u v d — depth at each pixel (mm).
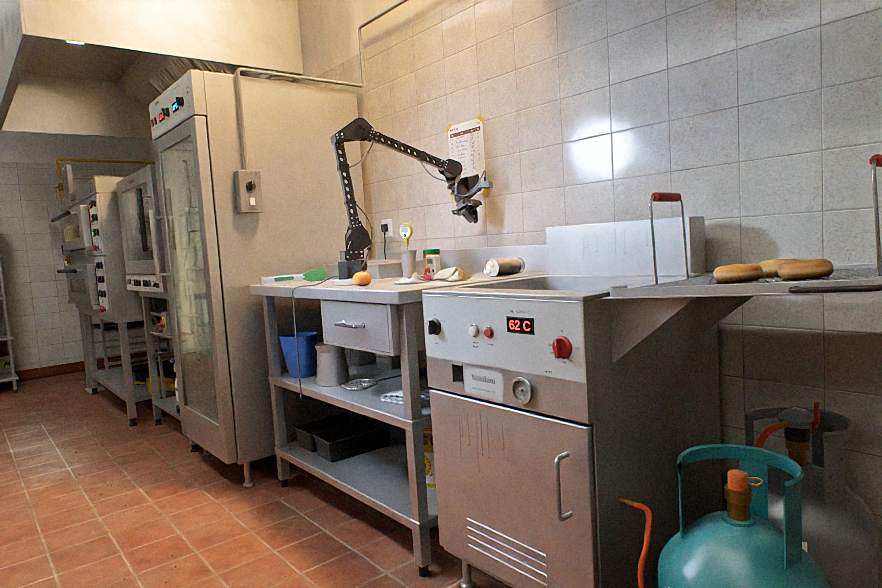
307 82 3412
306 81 3420
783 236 1559
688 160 1735
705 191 1706
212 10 3103
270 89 2647
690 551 1142
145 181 3086
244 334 2598
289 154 2712
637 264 1735
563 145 2073
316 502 2447
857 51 1396
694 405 1581
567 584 1381
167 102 2702
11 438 3650
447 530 1716
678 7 1712
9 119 4385
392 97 2805
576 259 1901
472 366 1561
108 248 3621
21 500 2664
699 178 1715
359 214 2955
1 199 5357
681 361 1533
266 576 1911
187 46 3028
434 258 2271
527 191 2221
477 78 2362
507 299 1438
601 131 1950
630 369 1385
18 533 2334
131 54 4198
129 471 2946
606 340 1322
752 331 1644
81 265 4006
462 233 2523
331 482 2238
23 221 5464
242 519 2333
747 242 1630
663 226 1660
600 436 1316
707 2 1648
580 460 1315
